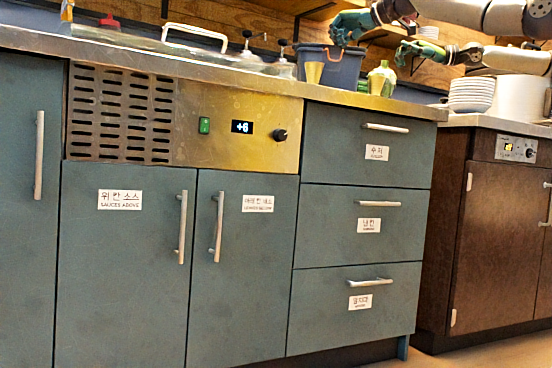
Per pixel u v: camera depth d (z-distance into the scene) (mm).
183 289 1144
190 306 1159
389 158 1454
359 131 1378
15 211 935
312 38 2031
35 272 967
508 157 1679
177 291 1136
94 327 1043
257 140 1203
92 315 1037
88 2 1554
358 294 1453
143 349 1109
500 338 1922
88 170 997
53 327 999
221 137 1149
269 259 1265
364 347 1567
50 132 951
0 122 903
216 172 1153
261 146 1211
